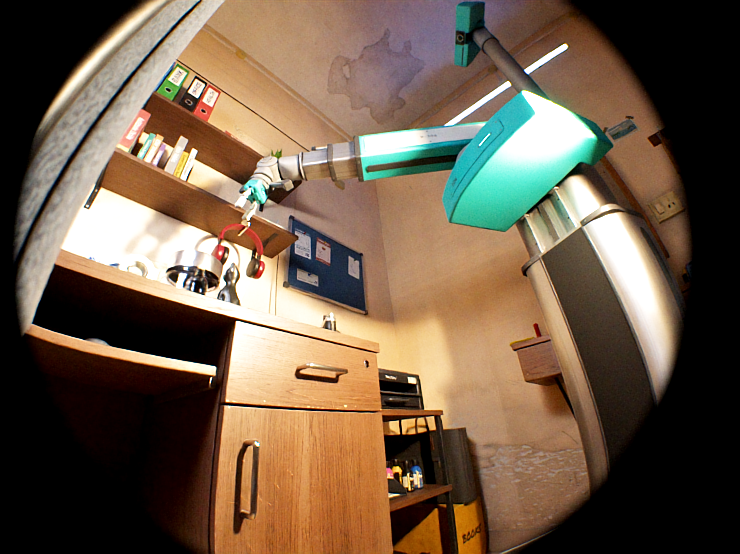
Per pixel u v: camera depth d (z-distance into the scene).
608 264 0.549
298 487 0.451
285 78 2.102
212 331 0.558
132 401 0.727
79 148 0.091
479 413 1.305
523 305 1.346
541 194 0.713
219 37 1.744
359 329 1.587
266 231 1.176
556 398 1.110
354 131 2.525
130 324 0.518
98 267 0.377
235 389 0.453
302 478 0.464
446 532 0.925
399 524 1.053
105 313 0.472
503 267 1.482
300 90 2.190
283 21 1.769
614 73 1.334
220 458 0.391
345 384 0.622
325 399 0.569
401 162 0.802
